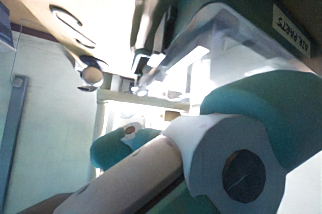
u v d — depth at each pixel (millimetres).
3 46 1113
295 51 102
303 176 227
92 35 174
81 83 1690
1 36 1033
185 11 86
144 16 129
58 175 1568
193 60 102
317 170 212
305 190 222
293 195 236
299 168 233
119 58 240
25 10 1200
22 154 1440
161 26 112
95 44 195
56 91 1579
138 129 65
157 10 120
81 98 1686
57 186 1562
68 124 1622
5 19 1092
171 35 107
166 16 106
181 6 96
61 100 1598
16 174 1417
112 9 125
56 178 1560
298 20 113
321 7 99
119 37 171
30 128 1473
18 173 1423
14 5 1152
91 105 1732
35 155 1485
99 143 59
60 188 1574
